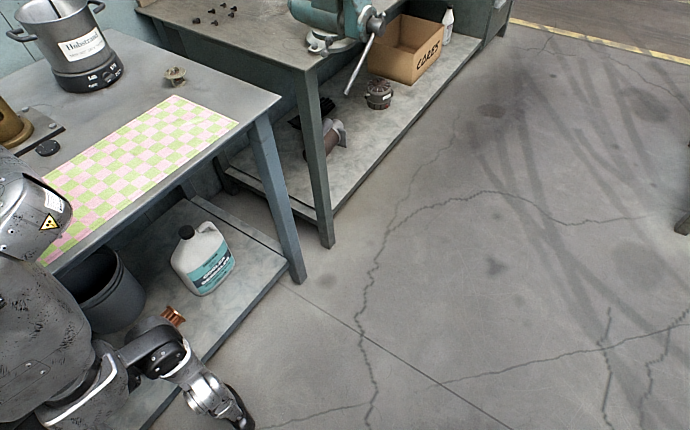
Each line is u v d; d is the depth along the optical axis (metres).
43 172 0.811
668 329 1.469
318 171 1.354
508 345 1.446
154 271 1.482
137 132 0.888
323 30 1.060
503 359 1.414
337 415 1.309
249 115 0.921
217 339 1.305
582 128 2.240
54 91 1.006
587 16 3.138
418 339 1.469
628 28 2.993
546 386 1.351
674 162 2.044
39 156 0.844
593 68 2.643
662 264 1.651
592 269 1.644
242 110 0.935
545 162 2.068
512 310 1.535
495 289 1.595
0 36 1.022
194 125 0.900
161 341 0.773
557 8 3.243
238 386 1.376
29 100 0.982
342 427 1.285
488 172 2.030
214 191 1.951
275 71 1.968
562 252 1.702
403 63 2.164
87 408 0.658
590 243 1.729
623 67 2.642
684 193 1.904
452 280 1.627
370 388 1.361
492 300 1.564
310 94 1.121
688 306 1.527
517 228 1.792
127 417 1.158
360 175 1.787
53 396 0.613
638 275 1.620
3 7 1.004
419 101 2.146
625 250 1.701
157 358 0.757
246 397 1.352
